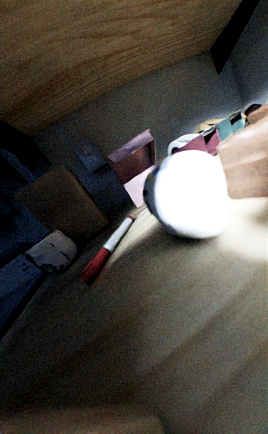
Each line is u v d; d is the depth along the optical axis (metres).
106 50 0.237
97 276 0.125
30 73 0.195
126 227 0.187
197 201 0.065
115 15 0.184
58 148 0.385
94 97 0.361
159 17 0.222
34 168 0.380
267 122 0.057
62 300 0.120
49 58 0.192
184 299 0.059
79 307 0.097
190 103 0.460
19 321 0.125
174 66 0.405
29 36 0.152
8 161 0.352
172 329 0.050
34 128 0.326
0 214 0.379
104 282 0.110
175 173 0.066
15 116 0.254
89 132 0.397
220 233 0.083
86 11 0.161
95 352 0.057
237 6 0.300
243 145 0.073
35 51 0.171
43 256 0.166
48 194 0.225
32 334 0.093
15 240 0.420
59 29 0.163
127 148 0.255
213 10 0.270
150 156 0.349
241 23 0.313
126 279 0.097
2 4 0.124
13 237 0.415
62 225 0.245
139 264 0.105
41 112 0.293
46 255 0.168
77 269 0.170
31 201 0.215
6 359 0.081
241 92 0.499
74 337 0.072
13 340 0.098
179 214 0.075
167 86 0.420
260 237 0.062
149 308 0.065
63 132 0.376
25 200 0.210
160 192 0.075
